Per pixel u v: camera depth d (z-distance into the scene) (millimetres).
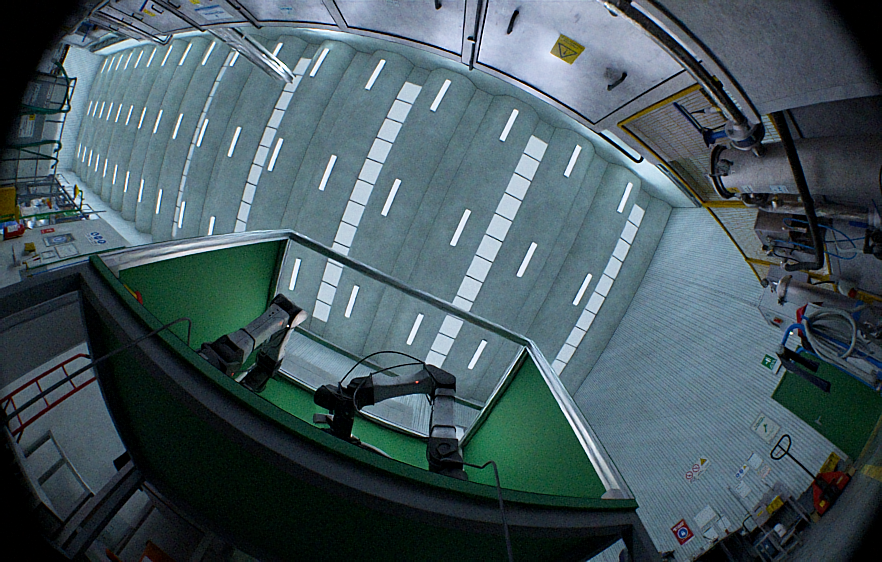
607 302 7560
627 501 411
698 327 4521
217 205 6158
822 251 366
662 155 1360
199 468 359
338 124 5804
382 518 364
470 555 418
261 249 1016
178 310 600
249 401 298
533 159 6539
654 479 3850
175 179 5918
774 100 182
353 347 7584
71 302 805
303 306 7235
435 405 647
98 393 651
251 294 1065
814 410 1308
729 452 2595
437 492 330
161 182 5681
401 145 6041
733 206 1147
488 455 1205
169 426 325
